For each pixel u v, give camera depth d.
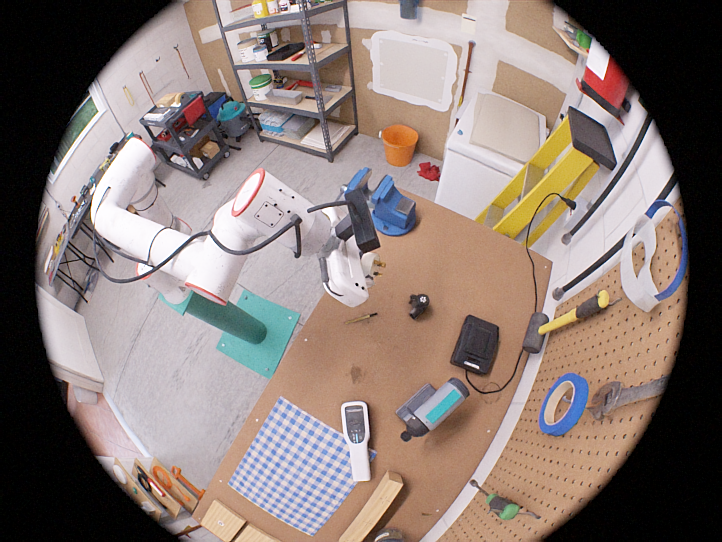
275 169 2.279
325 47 1.553
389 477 0.533
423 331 0.754
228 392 1.520
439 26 1.153
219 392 1.519
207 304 1.036
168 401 1.473
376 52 1.557
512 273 0.809
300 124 2.187
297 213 0.381
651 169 0.261
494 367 0.694
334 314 0.789
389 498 0.490
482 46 1.140
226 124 2.277
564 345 0.489
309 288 1.796
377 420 0.659
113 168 0.395
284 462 0.610
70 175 1.286
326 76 1.957
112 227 0.373
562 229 0.825
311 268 1.855
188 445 1.338
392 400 0.680
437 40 1.262
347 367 0.724
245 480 0.578
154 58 1.545
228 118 2.210
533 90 1.204
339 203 0.388
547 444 0.340
